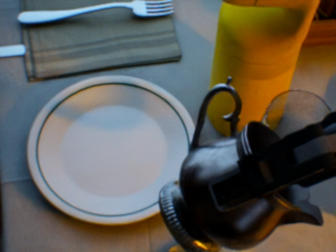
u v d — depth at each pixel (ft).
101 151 3.054
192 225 1.756
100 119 3.123
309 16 2.426
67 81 3.225
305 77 3.323
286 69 2.749
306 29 2.502
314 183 1.528
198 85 3.263
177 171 3.012
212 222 1.677
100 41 3.327
